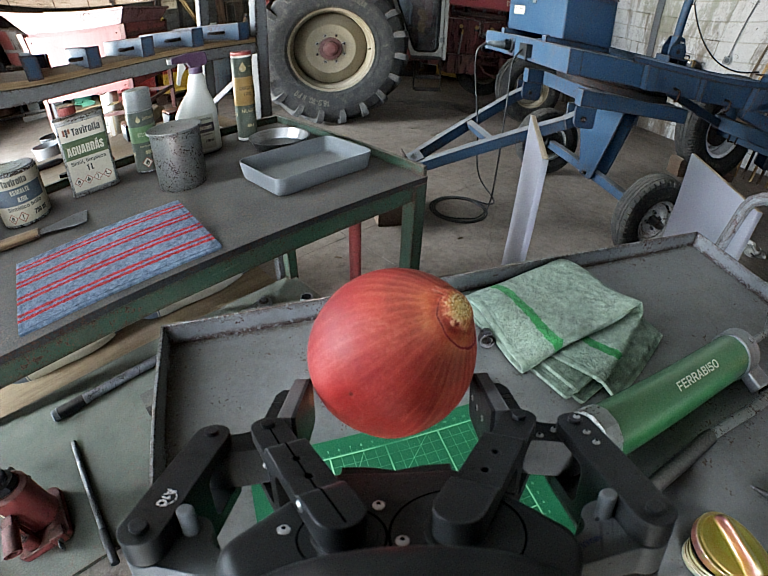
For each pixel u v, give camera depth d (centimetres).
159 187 79.8
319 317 16.6
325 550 7.9
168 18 761.5
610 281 56.9
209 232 64.6
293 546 8.1
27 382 113.9
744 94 169.5
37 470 80.9
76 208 73.2
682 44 231.1
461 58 427.9
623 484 9.2
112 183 81.7
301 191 77.4
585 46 169.4
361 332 14.6
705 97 164.2
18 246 61.4
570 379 40.5
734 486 30.1
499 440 11.2
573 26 158.5
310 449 11.1
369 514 9.2
